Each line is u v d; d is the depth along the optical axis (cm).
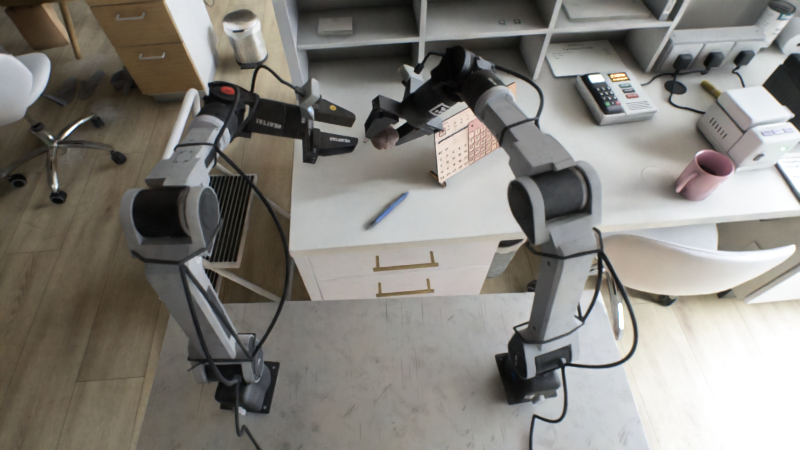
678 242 127.1
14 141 219.8
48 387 151.2
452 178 102.0
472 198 98.7
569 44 128.2
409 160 105.4
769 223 139.7
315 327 83.1
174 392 76.9
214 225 52.0
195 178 51.4
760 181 99.6
